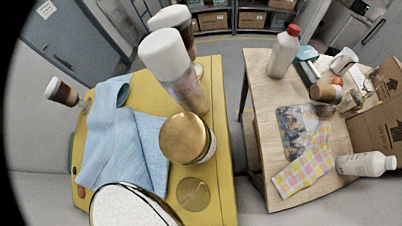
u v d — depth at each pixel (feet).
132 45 4.867
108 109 0.664
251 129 3.312
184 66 0.380
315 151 1.023
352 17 3.387
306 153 0.996
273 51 1.048
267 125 1.131
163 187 0.589
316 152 1.022
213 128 0.775
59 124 1.377
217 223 0.588
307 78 1.208
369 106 1.286
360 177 0.984
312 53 1.311
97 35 2.504
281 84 1.283
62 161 1.333
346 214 0.517
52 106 1.116
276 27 5.649
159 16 0.361
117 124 0.567
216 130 0.768
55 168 1.035
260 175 3.014
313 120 1.157
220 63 0.939
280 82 1.291
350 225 0.397
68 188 0.722
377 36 1.565
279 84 1.282
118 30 3.507
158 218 0.173
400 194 0.319
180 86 0.433
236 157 3.857
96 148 0.611
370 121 0.811
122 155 0.524
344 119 1.187
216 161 0.710
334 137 1.112
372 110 0.773
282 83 1.288
